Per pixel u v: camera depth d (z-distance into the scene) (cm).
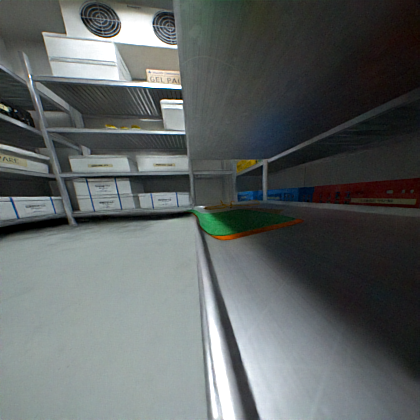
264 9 12.4
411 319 5.7
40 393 14.6
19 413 13.3
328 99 25.1
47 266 43.3
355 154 74.9
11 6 98.3
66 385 15.1
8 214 80.4
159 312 24.2
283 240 15.5
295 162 98.3
